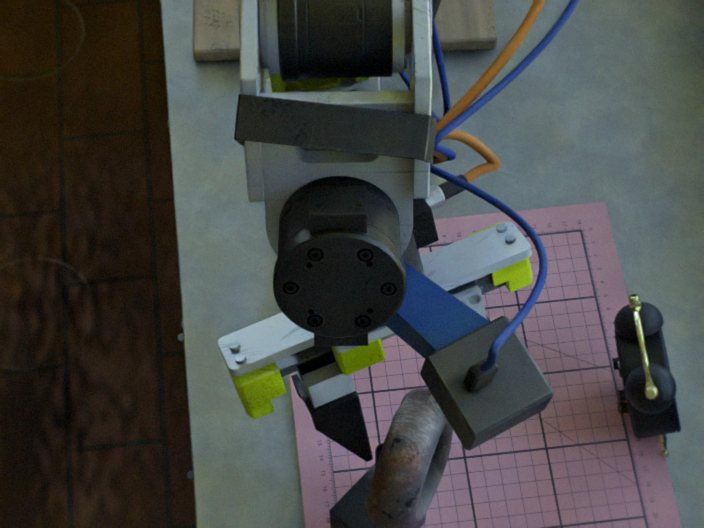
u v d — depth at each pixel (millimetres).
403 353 966
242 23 650
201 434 942
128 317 1949
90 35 2177
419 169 668
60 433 1870
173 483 1836
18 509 1820
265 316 983
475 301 777
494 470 926
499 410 656
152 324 1944
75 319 1948
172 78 1079
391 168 672
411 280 723
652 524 908
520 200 1026
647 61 1083
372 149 647
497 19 1103
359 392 953
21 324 1945
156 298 1963
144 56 2158
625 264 1001
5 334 1938
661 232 1013
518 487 920
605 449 932
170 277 1978
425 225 748
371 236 642
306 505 916
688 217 1018
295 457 934
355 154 675
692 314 982
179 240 1012
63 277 1979
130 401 1890
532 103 1066
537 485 921
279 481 927
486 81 706
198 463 933
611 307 981
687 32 1096
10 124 2101
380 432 939
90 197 2041
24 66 2151
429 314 694
